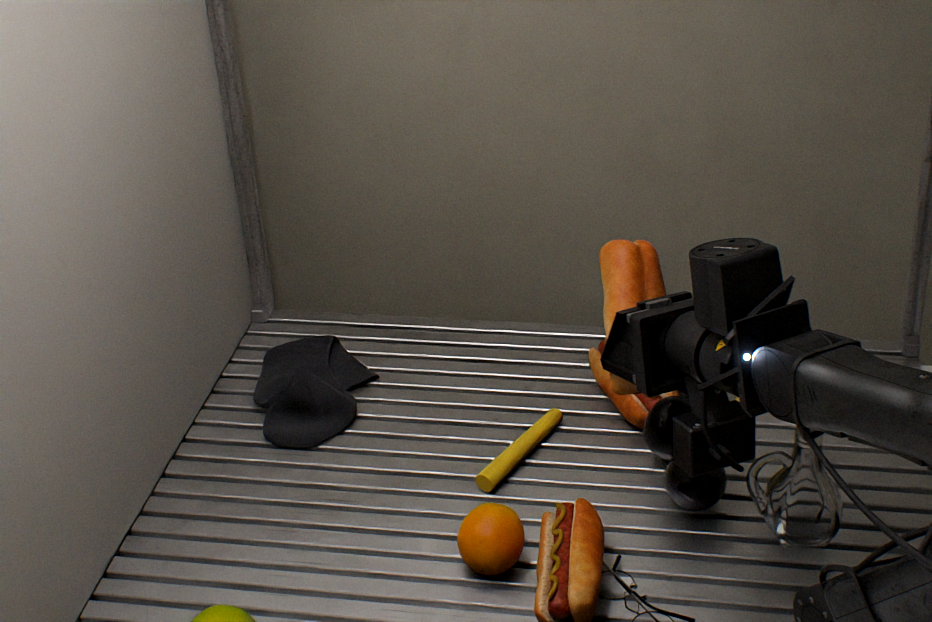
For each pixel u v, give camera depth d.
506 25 1.639
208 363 1.633
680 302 1.217
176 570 1.380
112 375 1.379
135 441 1.441
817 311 1.762
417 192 1.783
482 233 1.797
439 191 1.776
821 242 1.710
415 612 1.310
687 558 1.362
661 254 1.762
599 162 1.711
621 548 1.372
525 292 1.832
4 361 1.172
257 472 1.508
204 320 1.614
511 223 1.781
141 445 1.457
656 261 1.313
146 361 1.459
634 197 1.727
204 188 1.594
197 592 1.351
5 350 1.173
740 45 1.597
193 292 1.577
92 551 1.355
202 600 1.341
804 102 1.619
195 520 1.444
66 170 1.264
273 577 1.363
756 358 1.074
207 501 1.470
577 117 1.684
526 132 1.708
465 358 1.677
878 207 1.671
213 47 1.598
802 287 1.748
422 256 1.833
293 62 1.719
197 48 1.553
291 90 1.740
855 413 0.958
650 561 1.352
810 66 1.594
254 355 1.707
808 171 1.664
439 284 1.852
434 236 1.813
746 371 1.087
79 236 1.295
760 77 1.613
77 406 1.308
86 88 1.294
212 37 1.591
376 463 1.509
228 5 1.585
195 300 1.584
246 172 1.679
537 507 1.431
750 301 1.093
